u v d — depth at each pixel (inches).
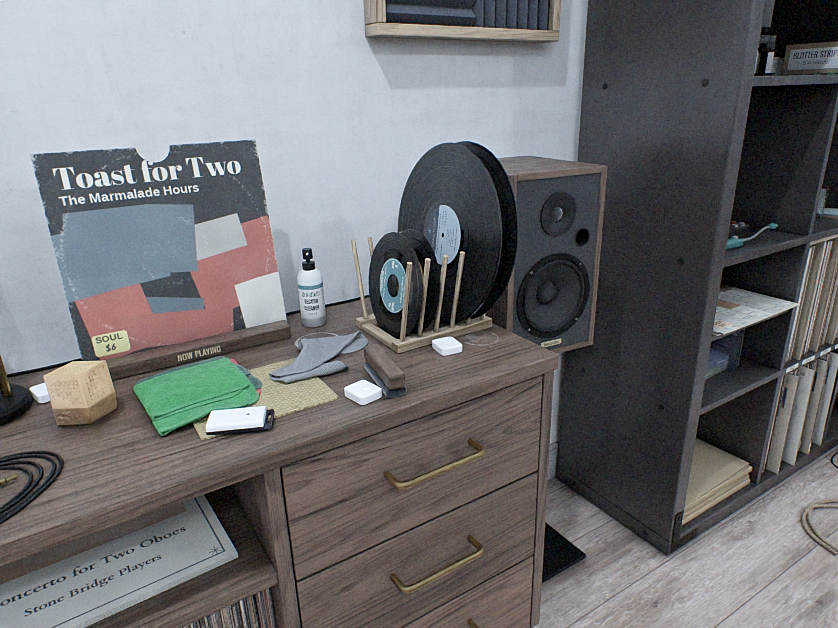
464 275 37.32
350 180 45.57
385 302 38.94
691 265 48.64
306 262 39.82
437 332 37.63
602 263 56.63
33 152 34.29
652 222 50.93
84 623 26.35
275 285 39.46
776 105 54.77
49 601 27.45
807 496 65.52
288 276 45.07
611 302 56.71
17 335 36.49
